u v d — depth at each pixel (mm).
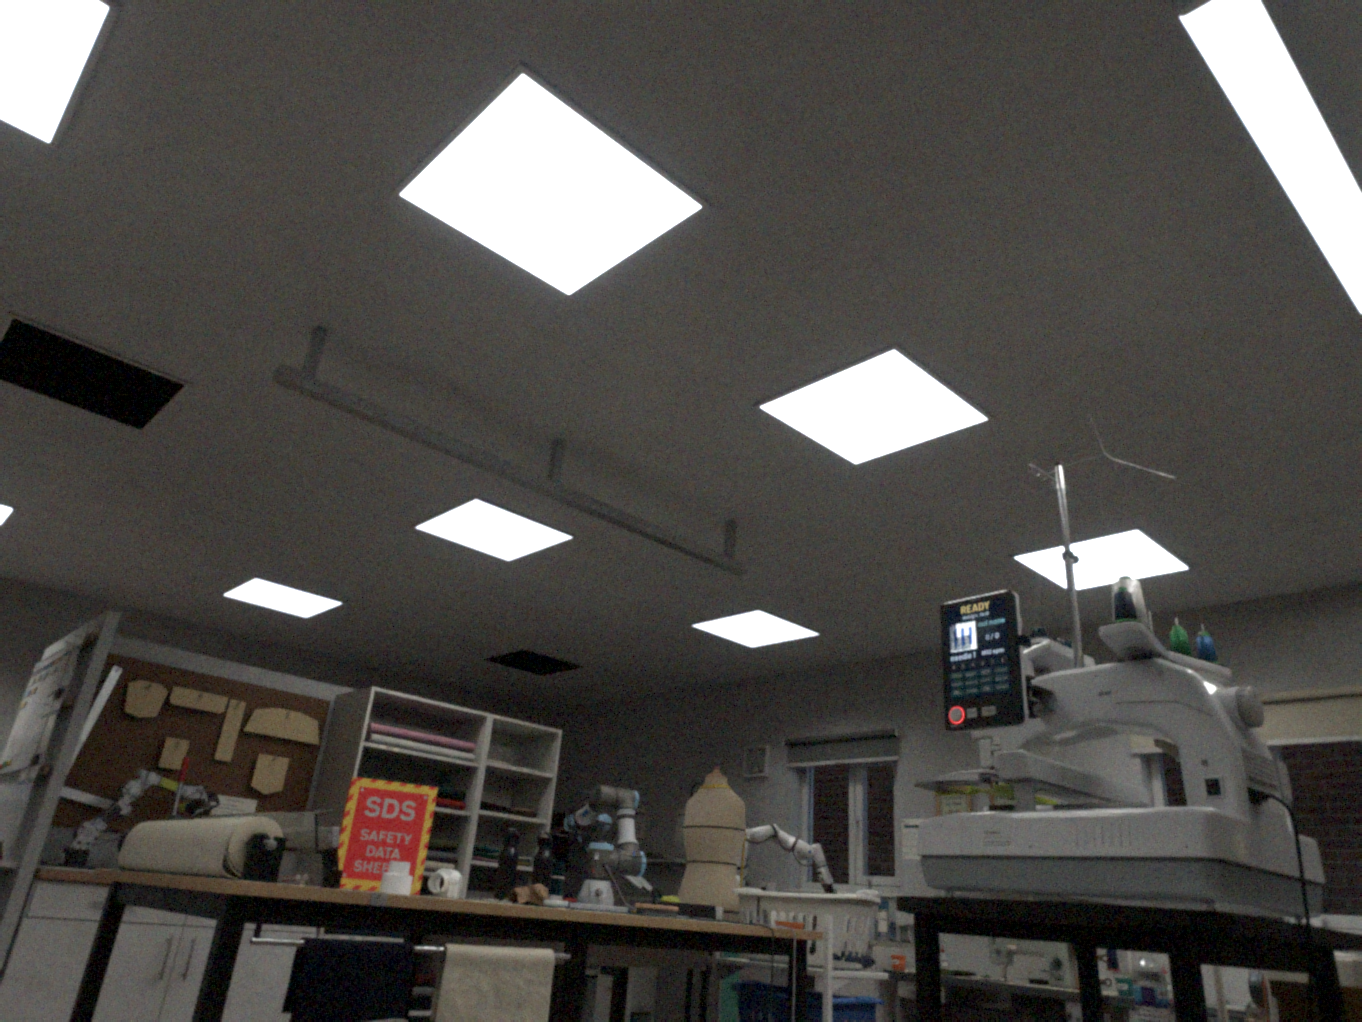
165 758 4456
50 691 4147
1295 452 3496
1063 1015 4905
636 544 4907
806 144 2317
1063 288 2740
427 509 4696
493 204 2591
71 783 4209
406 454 4130
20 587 6466
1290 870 1678
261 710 4824
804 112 2227
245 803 4685
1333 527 4054
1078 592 5032
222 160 2533
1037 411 3377
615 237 2676
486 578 5621
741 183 2456
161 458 4383
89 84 2325
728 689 7507
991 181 2380
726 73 2142
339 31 2122
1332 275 2597
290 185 2602
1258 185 2321
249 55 2204
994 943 4900
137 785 4160
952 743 5902
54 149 2529
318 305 3128
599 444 3892
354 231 2762
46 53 2233
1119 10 1922
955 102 2165
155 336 3391
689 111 2252
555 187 2510
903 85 2134
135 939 3847
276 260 2920
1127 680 1879
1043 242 2569
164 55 2224
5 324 3376
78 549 5740
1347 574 4514
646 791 7804
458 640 7016
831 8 1970
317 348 3214
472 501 4528
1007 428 3504
